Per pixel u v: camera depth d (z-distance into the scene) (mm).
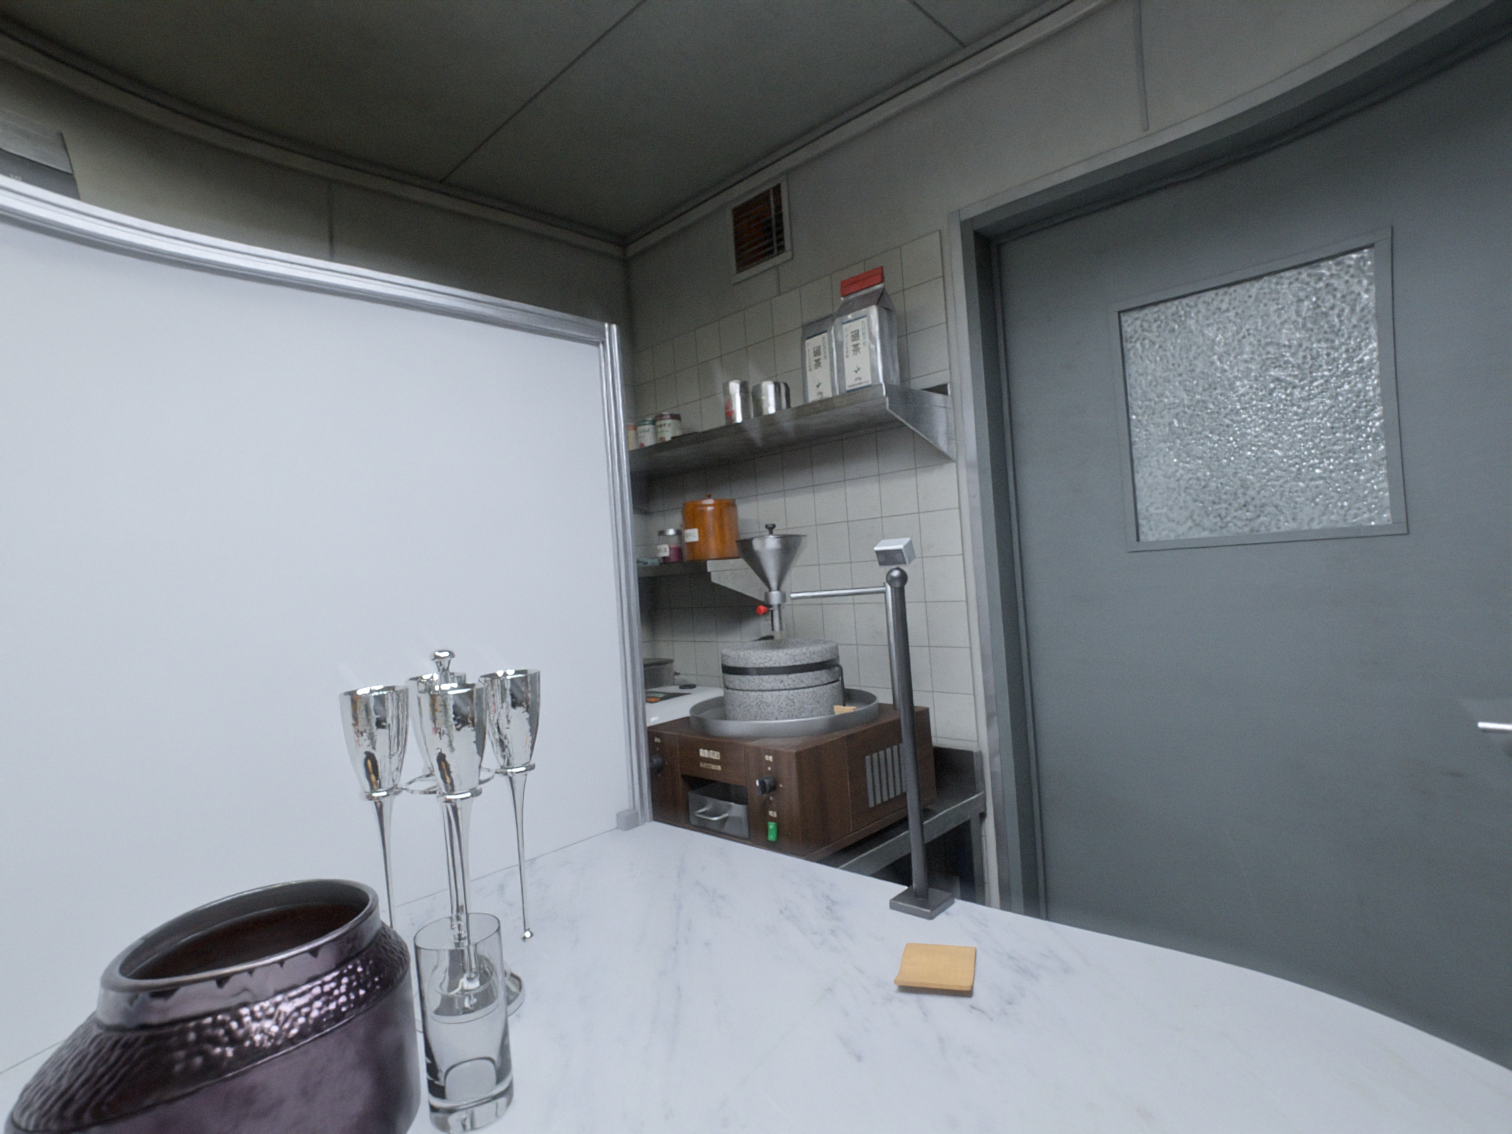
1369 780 1276
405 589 1122
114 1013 546
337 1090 562
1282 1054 649
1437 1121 612
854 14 1505
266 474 997
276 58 1512
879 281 1607
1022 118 1557
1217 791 1436
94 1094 523
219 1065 524
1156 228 1470
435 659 804
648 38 1535
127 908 870
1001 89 1585
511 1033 753
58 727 836
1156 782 1512
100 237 873
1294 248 1317
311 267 1028
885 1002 765
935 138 1697
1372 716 1269
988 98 1606
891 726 1476
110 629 869
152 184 1594
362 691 806
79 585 853
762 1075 664
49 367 851
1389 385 1236
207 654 936
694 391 2268
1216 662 1431
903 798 1488
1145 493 1522
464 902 751
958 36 1589
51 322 856
